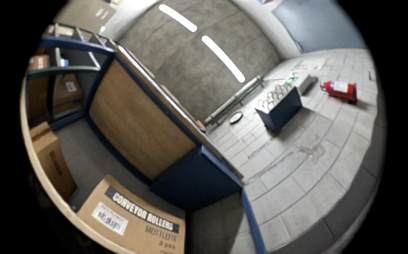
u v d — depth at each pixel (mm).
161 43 2100
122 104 592
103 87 535
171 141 692
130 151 720
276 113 851
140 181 787
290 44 1513
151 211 310
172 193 699
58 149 133
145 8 1426
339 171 225
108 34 1347
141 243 172
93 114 600
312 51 1054
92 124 596
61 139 291
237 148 1248
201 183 657
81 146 454
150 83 558
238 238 434
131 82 546
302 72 1141
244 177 826
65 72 187
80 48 165
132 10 1199
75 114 486
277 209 435
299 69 1251
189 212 812
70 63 365
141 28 1835
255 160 907
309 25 603
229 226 558
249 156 1003
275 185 580
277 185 570
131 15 1352
